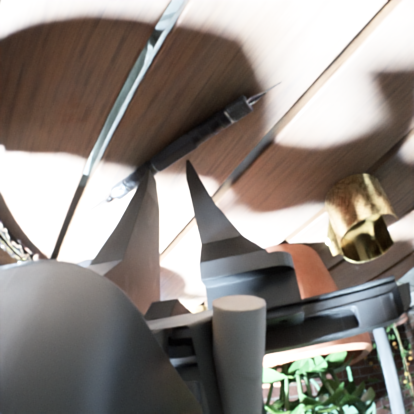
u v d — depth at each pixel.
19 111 0.146
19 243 0.224
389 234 0.220
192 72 0.144
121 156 0.178
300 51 0.140
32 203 0.198
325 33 0.132
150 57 0.146
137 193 0.154
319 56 0.142
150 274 0.150
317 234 0.257
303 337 0.108
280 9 0.123
